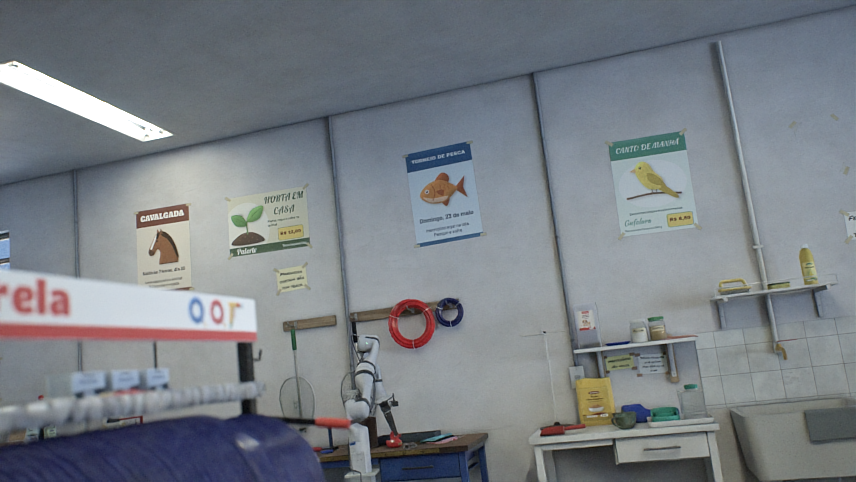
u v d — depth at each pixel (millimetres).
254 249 4764
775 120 3990
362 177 4624
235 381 4672
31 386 5102
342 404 4452
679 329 3978
